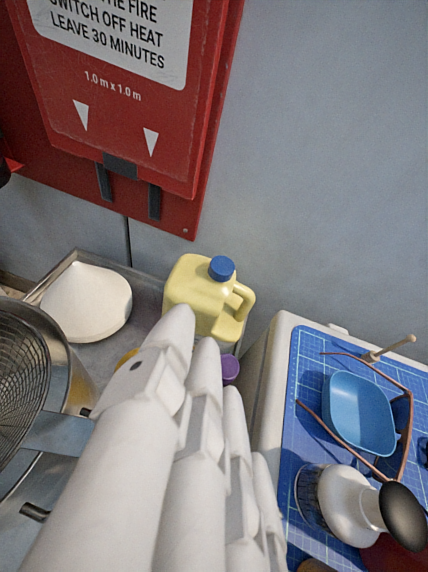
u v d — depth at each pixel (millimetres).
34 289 584
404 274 514
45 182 584
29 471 224
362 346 476
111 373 534
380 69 305
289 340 444
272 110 366
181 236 589
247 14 302
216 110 371
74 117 417
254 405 421
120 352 565
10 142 526
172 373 51
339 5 277
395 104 324
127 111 385
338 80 322
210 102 358
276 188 453
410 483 345
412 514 200
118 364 539
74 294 497
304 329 464
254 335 881
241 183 466
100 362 543
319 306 664
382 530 220
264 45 318
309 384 399
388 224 445
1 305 323
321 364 427
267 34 310
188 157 412
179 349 59
